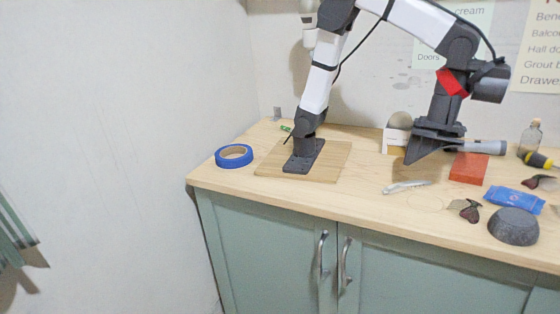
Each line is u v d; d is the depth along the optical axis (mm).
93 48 692
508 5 797
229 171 945
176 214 984
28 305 660
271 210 868
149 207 890
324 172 872
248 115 1232
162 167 908
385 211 727
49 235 674
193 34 929
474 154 841
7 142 586
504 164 836
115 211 800
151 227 907
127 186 819
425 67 941
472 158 826
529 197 690
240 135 1151
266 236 939
